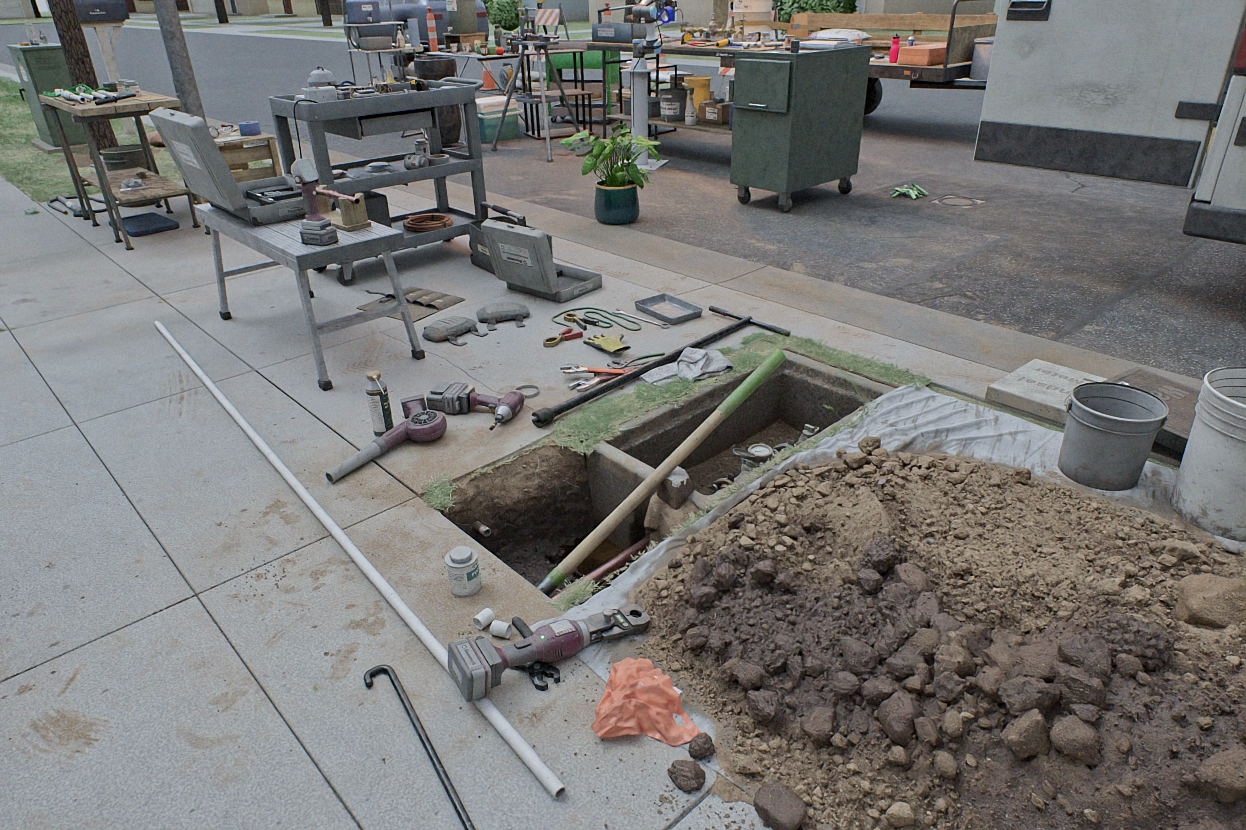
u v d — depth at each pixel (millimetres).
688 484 2256
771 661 1621
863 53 5018
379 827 1401
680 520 2205
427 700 1648
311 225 2779
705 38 6564
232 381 3021
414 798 1449
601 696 1647
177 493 2352
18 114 10083
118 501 2322
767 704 1536
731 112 6192
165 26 6333
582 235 4739
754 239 4571
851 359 3071
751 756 1502
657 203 5364
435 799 1447
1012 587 1627
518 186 5912
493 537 2481
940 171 6041
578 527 2664
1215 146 3130
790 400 3144
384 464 2469
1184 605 1522
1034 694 1307
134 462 2514
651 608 1883
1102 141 3453
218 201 3061
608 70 8113
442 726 1589
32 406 2874
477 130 4110
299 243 2831
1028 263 4084
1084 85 3438
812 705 1557
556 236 4710
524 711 1617
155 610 1907
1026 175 5857
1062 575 1645
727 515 2207
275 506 2281
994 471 2372
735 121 5055
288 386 2972
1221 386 2136
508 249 3619
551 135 7732
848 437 2561
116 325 3561
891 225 4764
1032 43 3528
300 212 3138
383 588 1921
